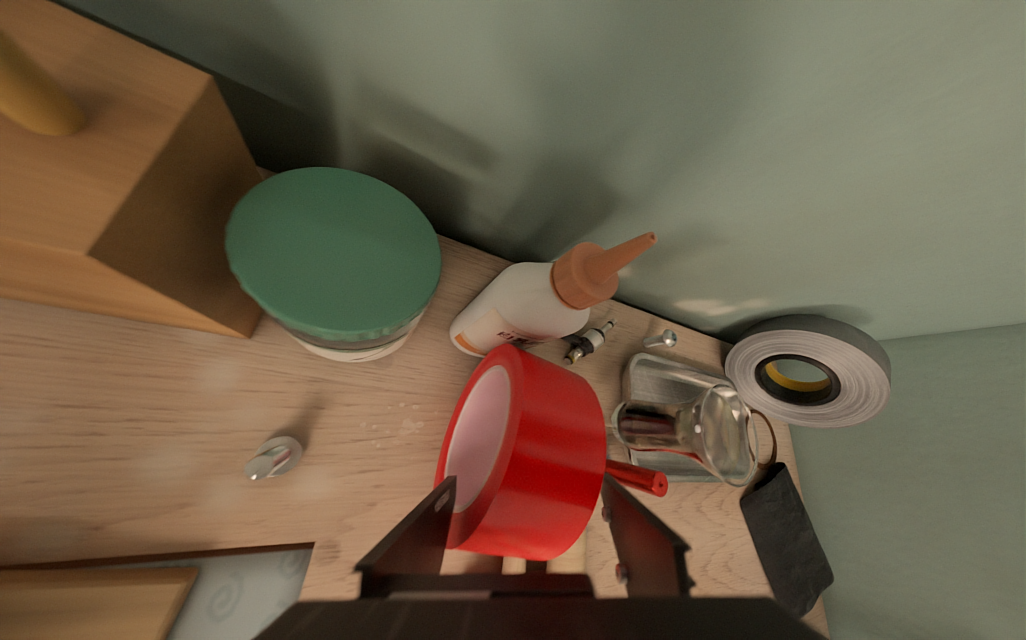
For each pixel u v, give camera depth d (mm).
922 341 364
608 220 224
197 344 155
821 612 376
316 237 113
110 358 139
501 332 158
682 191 190
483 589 62
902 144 147
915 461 347
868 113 135
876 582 351
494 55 129
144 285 88
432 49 130
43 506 120
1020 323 309
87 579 115
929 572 322
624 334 322
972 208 179
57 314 134
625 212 214
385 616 50
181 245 98
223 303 130
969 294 268
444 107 154
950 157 151
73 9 130
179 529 136
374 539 171
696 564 290
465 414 197
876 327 357
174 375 148
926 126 138
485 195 213
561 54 126
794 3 104
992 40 108
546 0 111
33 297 120
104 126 77
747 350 364
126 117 80
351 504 170
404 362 203
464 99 149
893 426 368
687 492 309
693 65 125
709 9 108
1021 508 286
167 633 125
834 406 322
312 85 150
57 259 74
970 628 294
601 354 297
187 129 88
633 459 255
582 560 192
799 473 434
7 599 105
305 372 174
